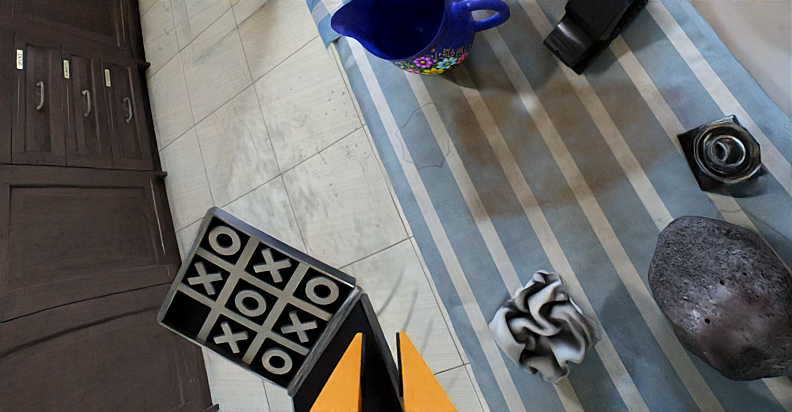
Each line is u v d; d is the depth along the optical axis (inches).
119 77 83.48
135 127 80.14
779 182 13.05
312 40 71.08
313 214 62.14
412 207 19.52
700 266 11.75
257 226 66.52
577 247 15.63
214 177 73.96
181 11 91.36
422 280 51.61
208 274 10.35
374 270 55.10
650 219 14.65
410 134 20.62
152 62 92.19
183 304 10.55
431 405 6.65
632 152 15.65
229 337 10.44
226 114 76.45
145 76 92.14
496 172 18.12
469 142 19.10
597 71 17.19
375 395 7.94
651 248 14.35
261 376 10.38
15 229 53.41
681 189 14.42
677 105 15.27
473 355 16.22
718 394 12.49
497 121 18.74
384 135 21.28
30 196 57.11
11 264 50.97
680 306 11.64
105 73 81.07
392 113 21.40
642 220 14.77
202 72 82.68
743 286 10.89
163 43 91.83
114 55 85.45
